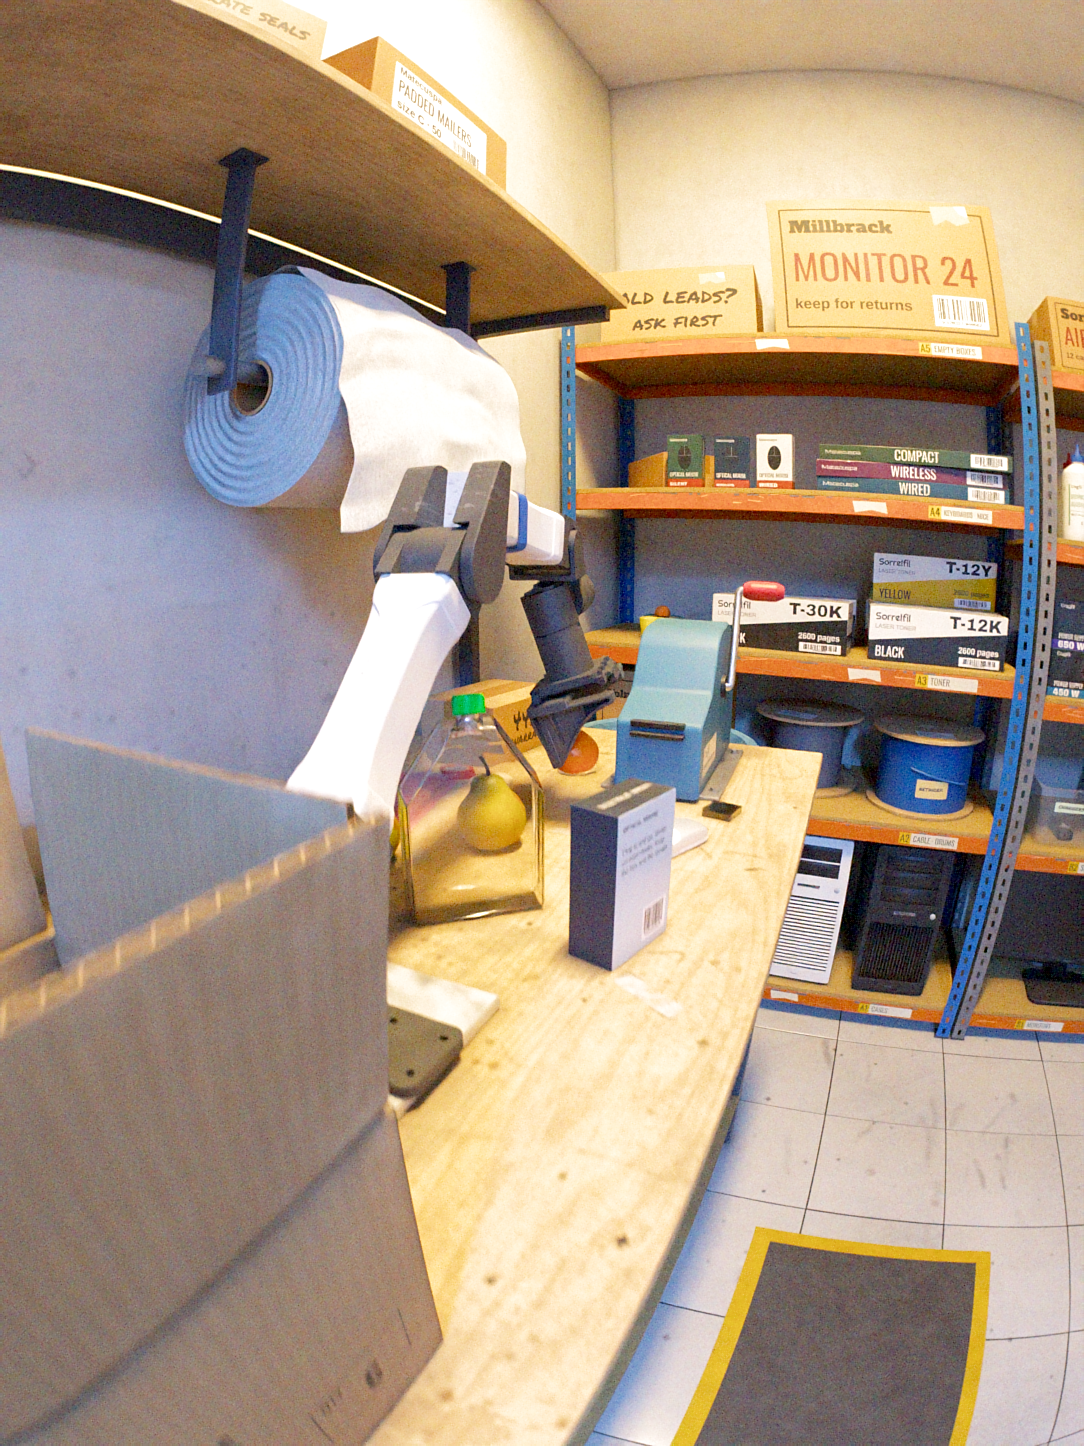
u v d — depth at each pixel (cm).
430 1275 26.6
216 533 82.1
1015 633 171.8
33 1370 5.8
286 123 47.4
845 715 175.5
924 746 153.5
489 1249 28.4
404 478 57.8
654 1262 27.4
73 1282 7.5
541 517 70.4
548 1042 45.7
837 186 160.2
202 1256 11.0
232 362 57.4
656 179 182.9
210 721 85.0
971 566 153.6
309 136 50.7
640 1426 66.2
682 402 199.6
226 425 65.1
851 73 143.0
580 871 54.5
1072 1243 80.0
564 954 57.1
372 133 51.9
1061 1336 58.7
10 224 44.7
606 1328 23.5
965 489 133.5
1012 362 118.2
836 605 153.2
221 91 39.3
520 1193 32.4
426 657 51.3
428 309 108.5
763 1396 68.6
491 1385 20.3
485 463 55.7
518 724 113.4
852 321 137.3
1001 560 169.4
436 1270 26.9
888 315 133.0
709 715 93.9
